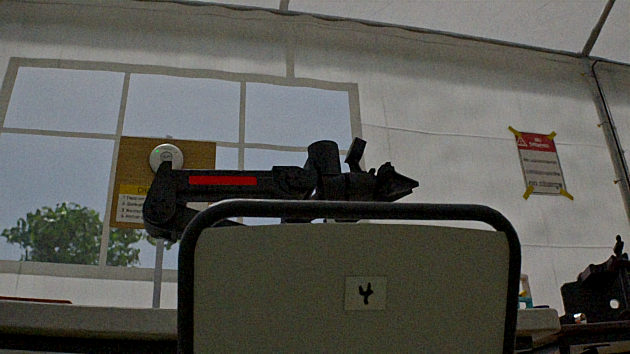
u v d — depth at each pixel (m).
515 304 0.693
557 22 2.498
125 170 1.716
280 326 0.631
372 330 0.641
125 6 2.110
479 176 2.119
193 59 2.070
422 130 2.151
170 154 1.735
